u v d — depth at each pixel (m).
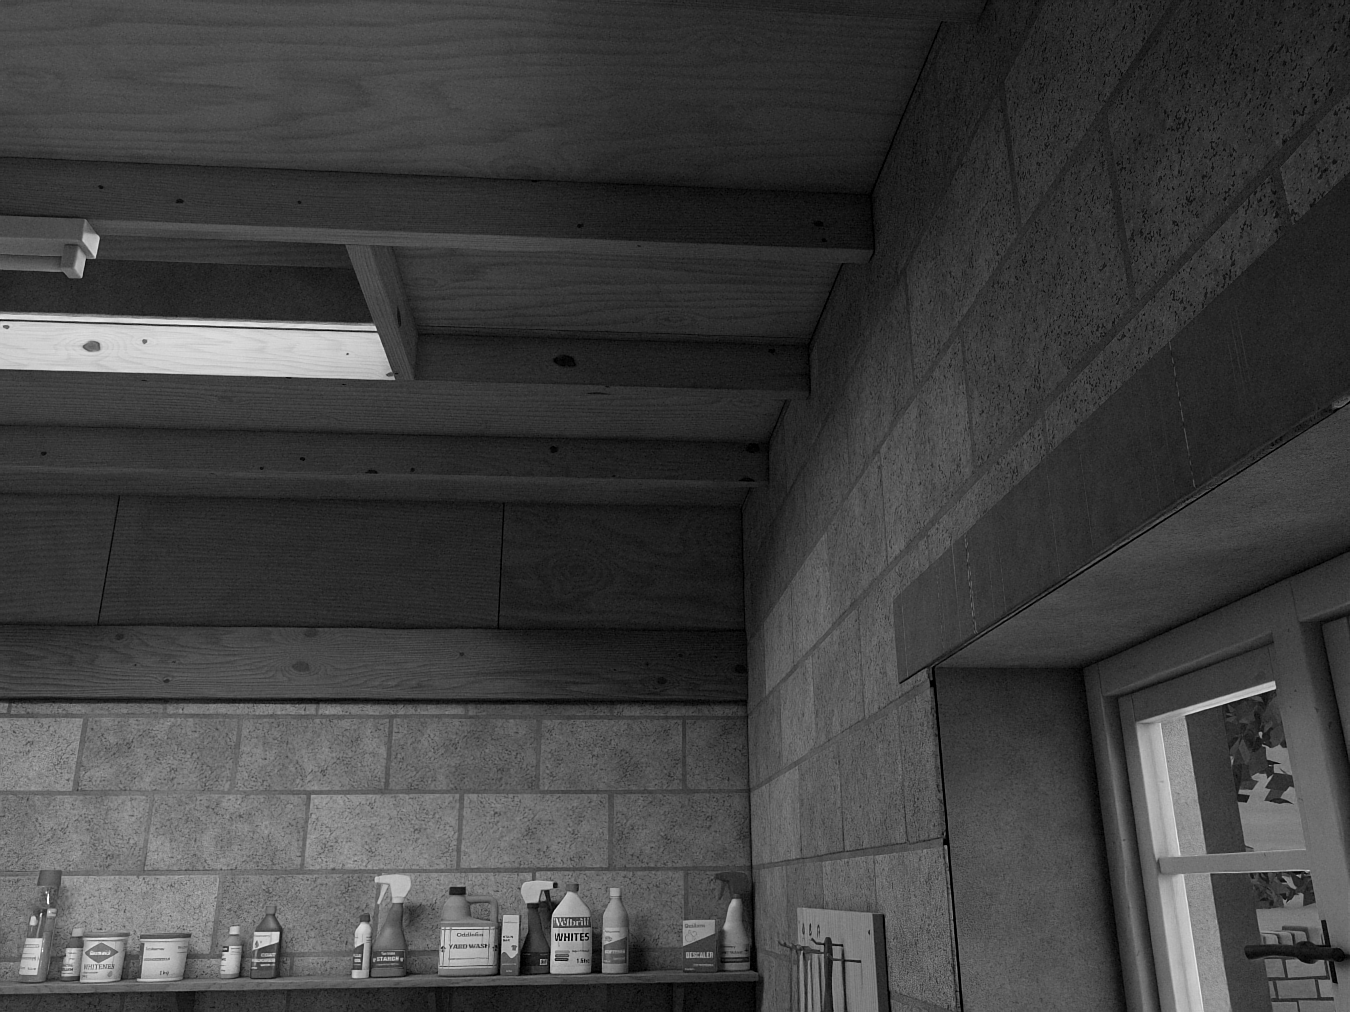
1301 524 1.017
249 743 3.355
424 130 1.875
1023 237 1.321
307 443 3.084
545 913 3.268
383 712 3.420
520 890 3.284
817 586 2.476
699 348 2.605
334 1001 3.143
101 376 2.478
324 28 1.651
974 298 1.488
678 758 3.451
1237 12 0.885
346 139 1.895
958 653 1.565
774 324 2.532
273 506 3.601
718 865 3.356
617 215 1.997
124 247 2.556
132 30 1.651
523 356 2.559
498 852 3.314
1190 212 0.948
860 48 1.701
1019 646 1.523
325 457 3.075
